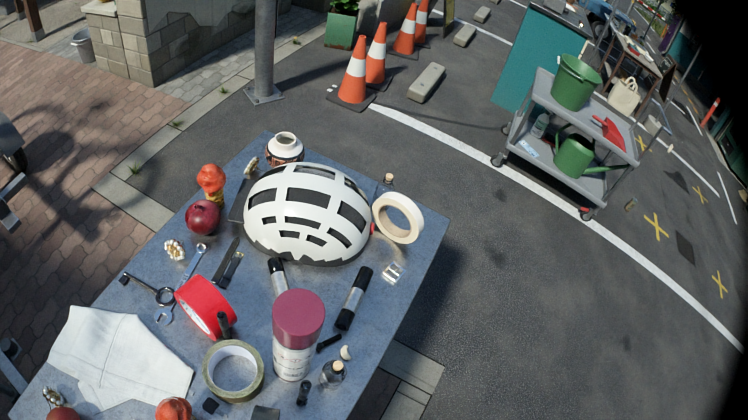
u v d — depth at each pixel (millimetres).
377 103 2585
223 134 2274
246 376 648
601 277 1961
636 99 3063
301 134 2325
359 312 735
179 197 1982
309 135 2326
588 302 1853
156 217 1900
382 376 1568
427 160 2310
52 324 1519
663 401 1506
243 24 2960
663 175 2771
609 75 3407
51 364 603
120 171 2054
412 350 1642
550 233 2101
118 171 2053
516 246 2015
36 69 2717
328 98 2536
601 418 1472
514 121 2309
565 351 1678
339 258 763
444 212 2091
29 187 1941
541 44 2208
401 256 813
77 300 1603
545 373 1609
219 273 749
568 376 1602
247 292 736
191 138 2237
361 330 715
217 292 615
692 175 2979
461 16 3942
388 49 3060
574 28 1938
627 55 2936
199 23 2500
